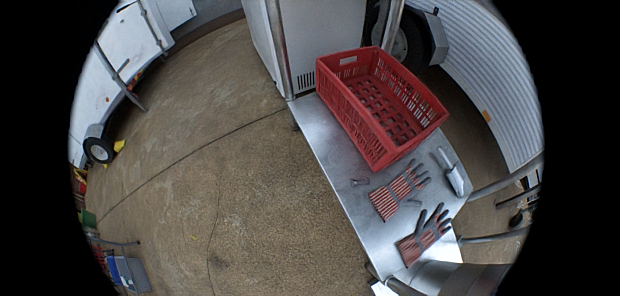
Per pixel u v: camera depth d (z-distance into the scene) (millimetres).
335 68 549
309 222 637
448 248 427
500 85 267
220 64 1226
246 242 604
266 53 763
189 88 1123
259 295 482
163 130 936
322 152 514
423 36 541
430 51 603
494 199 509
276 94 966
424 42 558
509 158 303
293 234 617
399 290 233
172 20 1131
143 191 713
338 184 466
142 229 583
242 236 616
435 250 442
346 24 593
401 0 328
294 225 635
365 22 826
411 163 458
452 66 548
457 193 397
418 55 626
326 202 671
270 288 502
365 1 485
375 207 426
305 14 492
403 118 543
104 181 750
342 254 565
